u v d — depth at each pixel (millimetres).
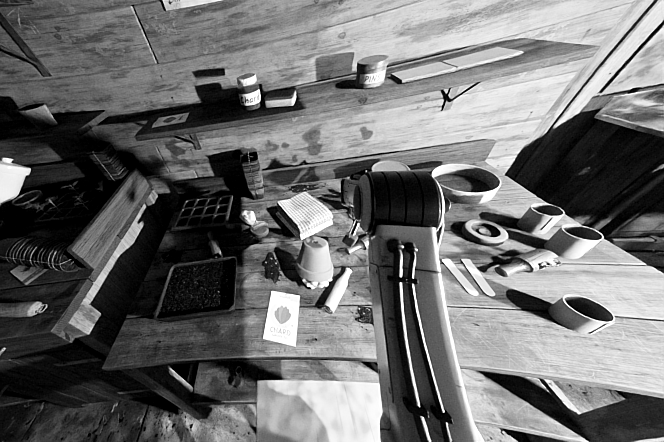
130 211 996
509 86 869
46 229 1023
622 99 952
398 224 224
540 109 916
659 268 1378
